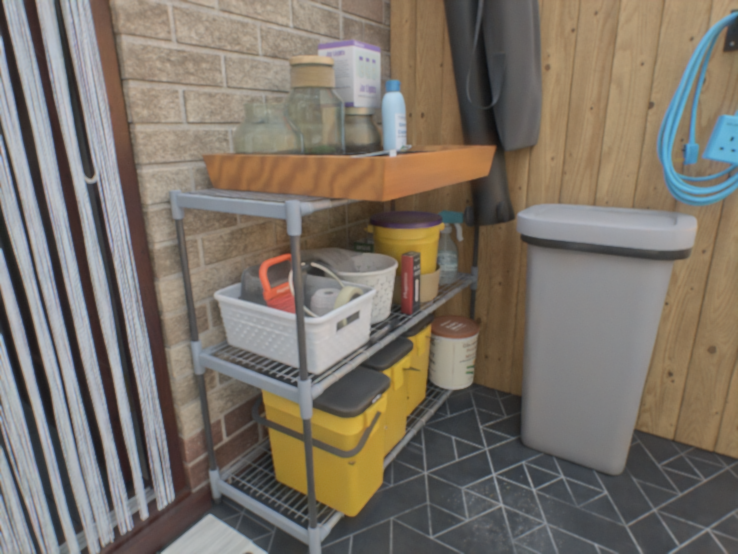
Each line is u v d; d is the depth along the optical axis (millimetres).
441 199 1598
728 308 1222
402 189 821
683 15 1122
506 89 1108
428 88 1523
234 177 956
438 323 1563
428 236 1278
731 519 1104
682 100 1061
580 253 1113
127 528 1020
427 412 1420
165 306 997
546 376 1258
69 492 1225
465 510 1144
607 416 1197
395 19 1525
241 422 1240
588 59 1254
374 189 776
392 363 1131
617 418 1185
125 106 882
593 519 1111
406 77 1555
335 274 1134
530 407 1315
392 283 1198
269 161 882
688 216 1131
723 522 1096
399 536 1074
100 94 824
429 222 1256
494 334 1616
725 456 1314
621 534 1069
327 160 805
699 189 1112
